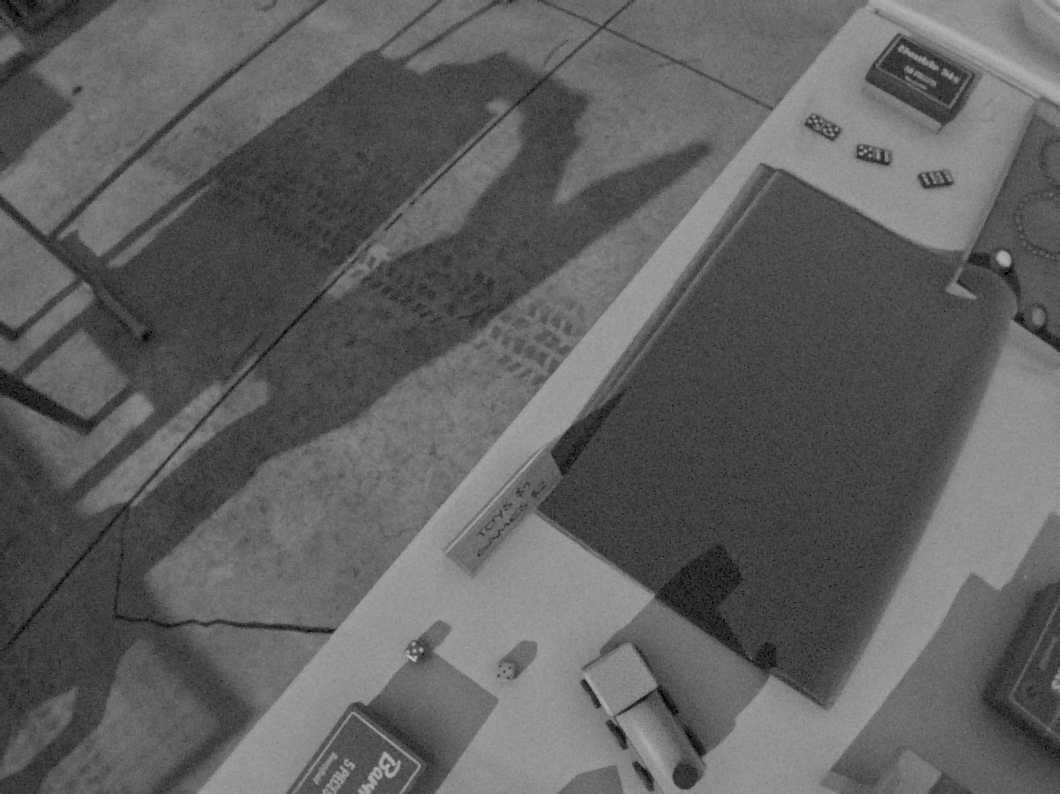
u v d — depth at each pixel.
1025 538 0.636
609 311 0.775
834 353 0.730
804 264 0.778
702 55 1.952
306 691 0.623
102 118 2.028
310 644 1.335
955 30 0.952
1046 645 0.556
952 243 0.787
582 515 0.677
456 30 2.057
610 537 0.665
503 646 0.633
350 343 1.614
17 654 1.340
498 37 2.030
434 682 0.622
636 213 1.719
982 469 0.670
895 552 0.616
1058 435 0.678
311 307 1.664
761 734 0.584
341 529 1.431
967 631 0.605
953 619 0.611
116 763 1.241
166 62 2.116
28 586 1.405
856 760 0.567
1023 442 0.678
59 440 1.556
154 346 1.648
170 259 1.758
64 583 1.406
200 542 1.434
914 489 0.637
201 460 1.513
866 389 0.710
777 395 0.714
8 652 1.342
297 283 1.695
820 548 0.640
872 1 1.003
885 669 0.598
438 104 1.921
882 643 0.608
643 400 0.721
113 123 2.011
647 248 1.674
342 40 2.077
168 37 2.176
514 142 1.841
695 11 2.040
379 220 1.759
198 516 1.458
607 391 0.729
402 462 1.485
